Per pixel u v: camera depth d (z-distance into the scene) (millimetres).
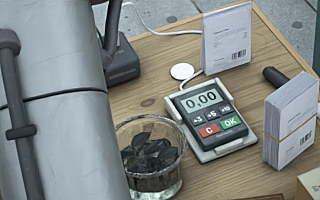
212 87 1139
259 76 1183
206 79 1187
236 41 1157
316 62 1517
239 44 1164
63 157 329
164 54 1231
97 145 334
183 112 1111
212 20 1108
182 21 1281
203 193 1043
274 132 1019
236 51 1172
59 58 328
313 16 2391
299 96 990
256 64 1201
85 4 338
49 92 328
